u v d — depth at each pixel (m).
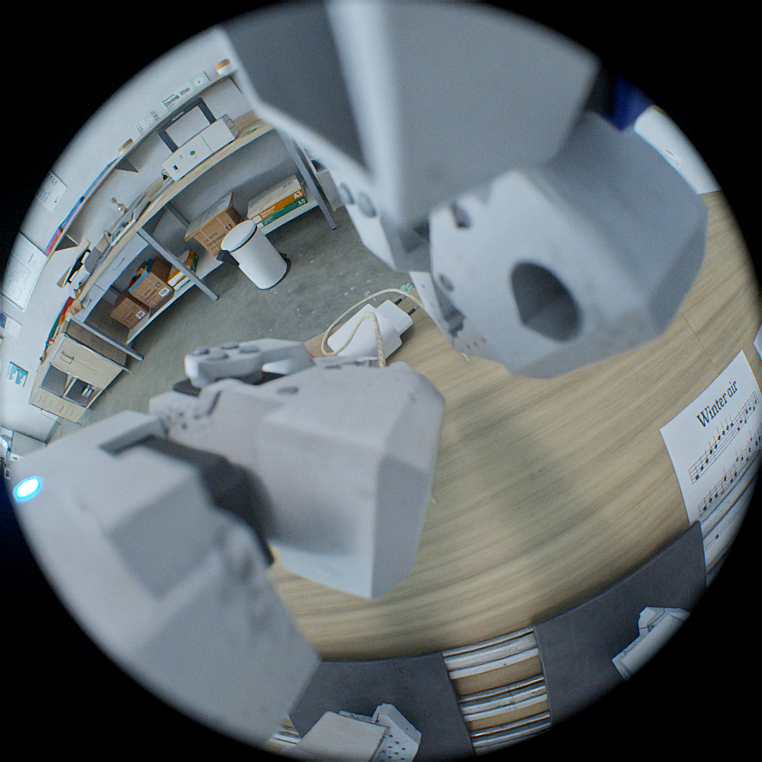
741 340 0.134
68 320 1.247
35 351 1.603
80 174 0.842
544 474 0.181
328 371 0.066
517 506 0.179
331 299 1.539
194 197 1.620
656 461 0.150
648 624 0.074
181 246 1.919
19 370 1.533
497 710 0.092
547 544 0.160
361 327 0.229
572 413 0.191
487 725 0.095
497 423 0.207
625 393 0.180
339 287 1.559
